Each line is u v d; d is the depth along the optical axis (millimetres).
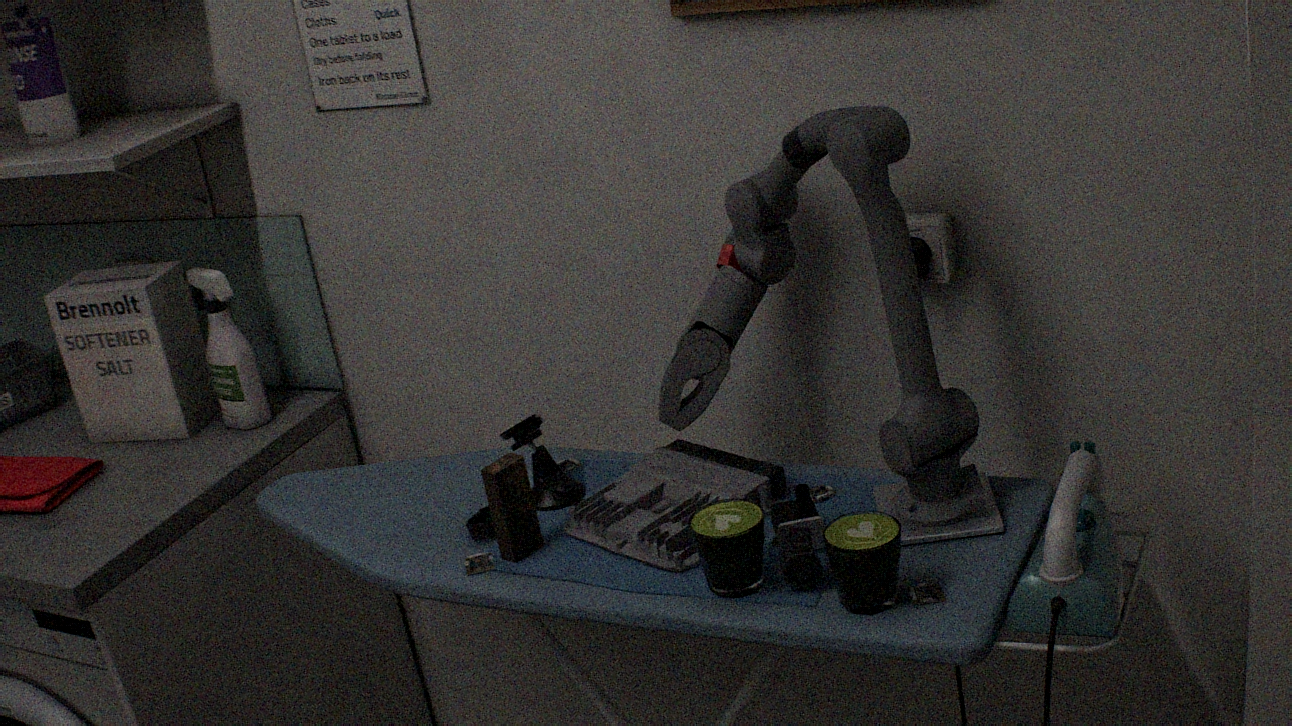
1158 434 1808
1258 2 1033
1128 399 1807
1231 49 1573
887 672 2150
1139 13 1602
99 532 2016
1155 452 1820
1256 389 1160
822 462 2044
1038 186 1743
